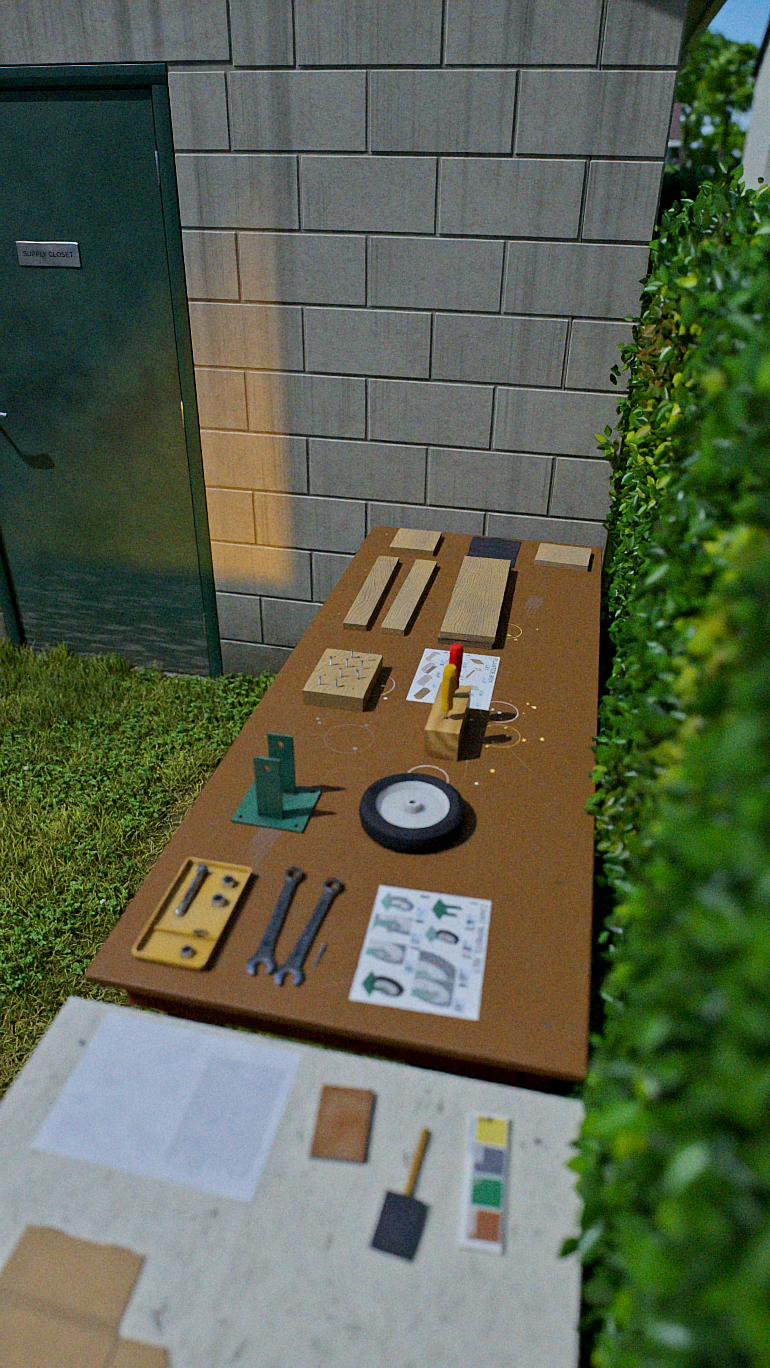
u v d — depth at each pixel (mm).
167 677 3504
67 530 3279
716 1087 496
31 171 2638
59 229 2711
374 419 2790
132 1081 1168
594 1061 807
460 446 2778
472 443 2761
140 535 3220
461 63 2251
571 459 2718
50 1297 938
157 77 2420
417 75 2285
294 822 1624
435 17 2211
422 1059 1309
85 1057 1198
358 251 2543
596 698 2020
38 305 2853
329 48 2296
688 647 938
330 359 2722
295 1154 1086
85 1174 1059
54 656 3547
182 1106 1138
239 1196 1039
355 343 2680
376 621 2338
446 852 1567
